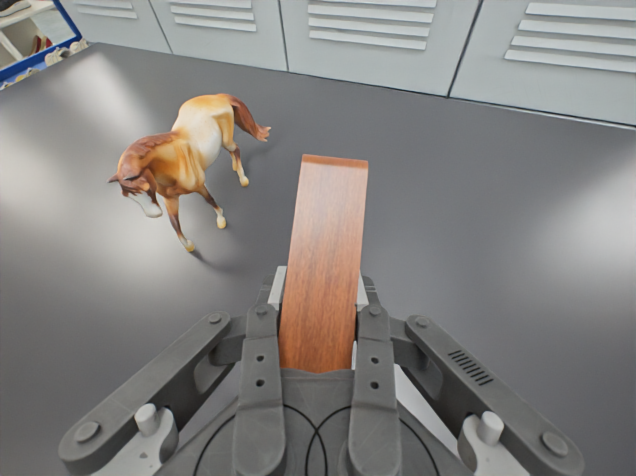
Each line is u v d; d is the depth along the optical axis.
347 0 0.516
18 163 0.450
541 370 0.232
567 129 0.409
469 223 0.323
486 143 0.403
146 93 0.561
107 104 0.545
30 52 2.186
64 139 0.482
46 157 0.455
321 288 0.125
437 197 0.349
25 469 0.216
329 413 0.077
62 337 0.275
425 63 0.546
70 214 0.375
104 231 0.353
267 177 0.392
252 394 0.076
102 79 0.612
